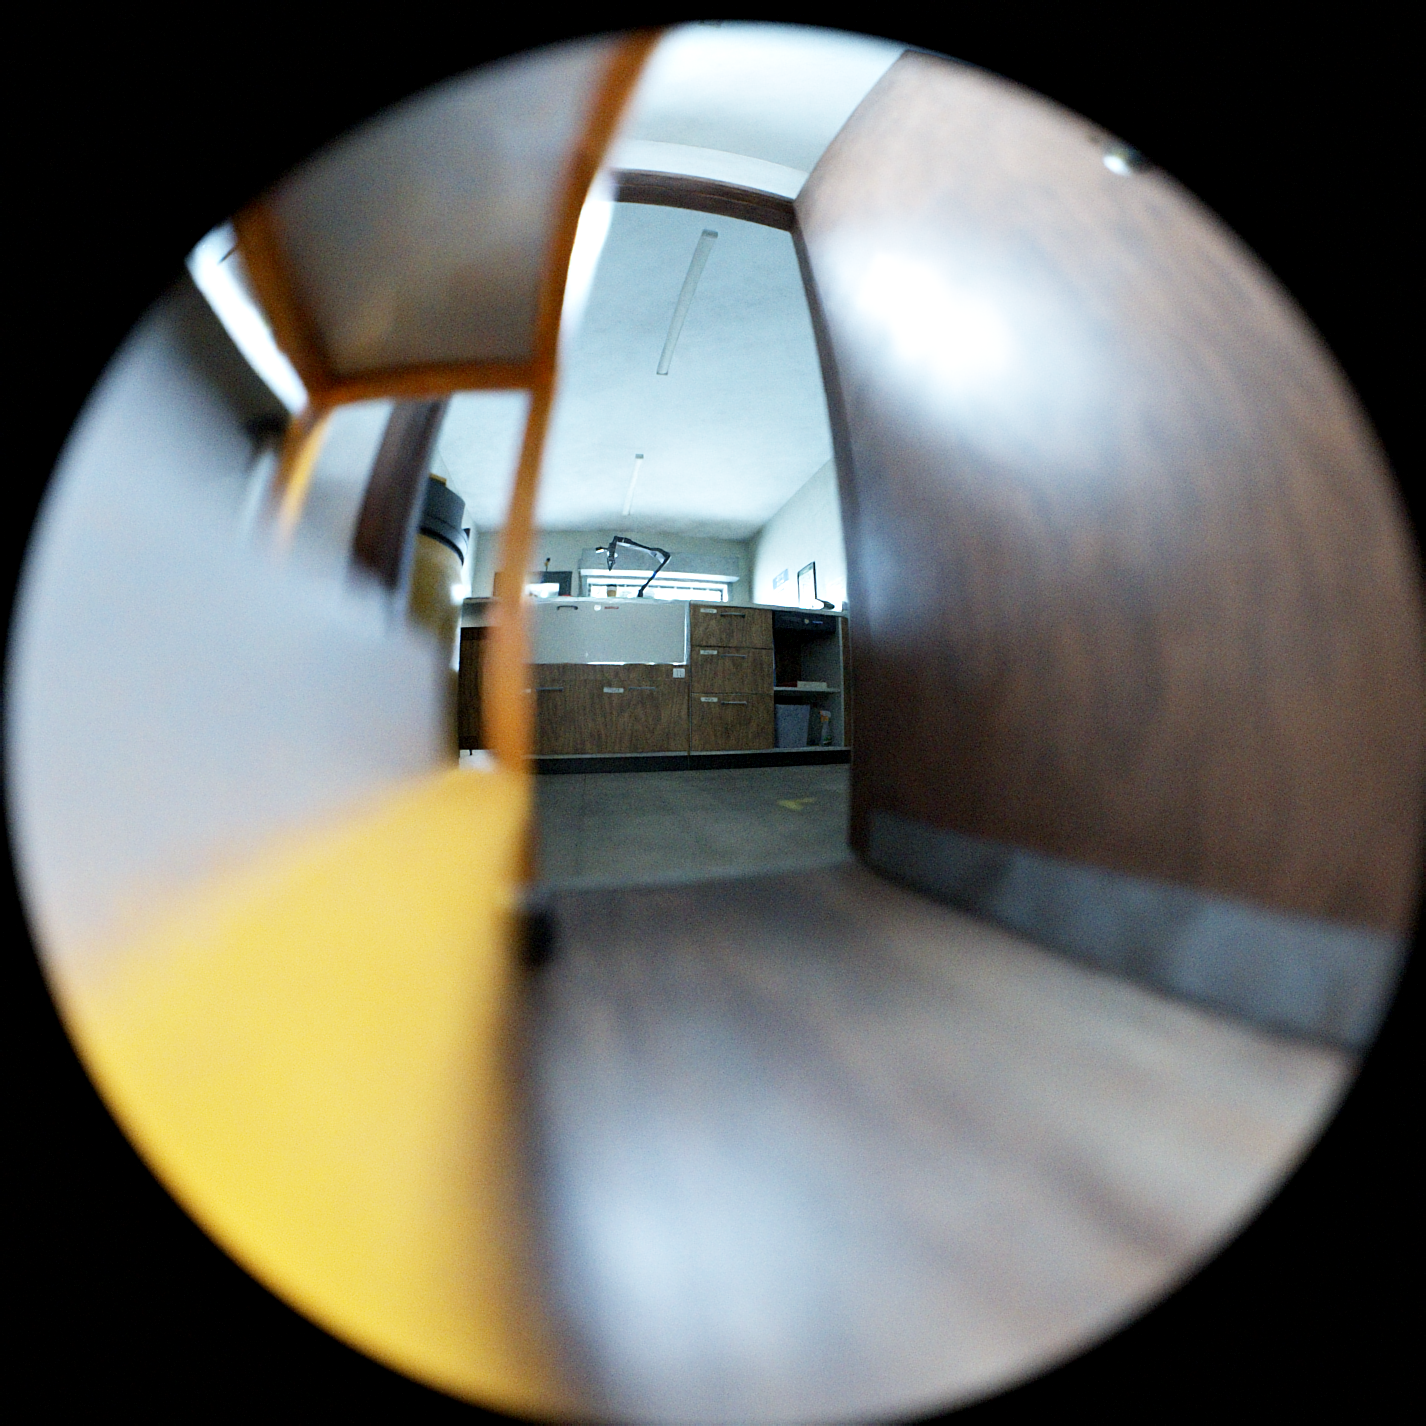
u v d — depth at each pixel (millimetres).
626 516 4631
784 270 1403
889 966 414
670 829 1090
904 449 579
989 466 429
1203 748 225
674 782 1983
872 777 736
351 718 149
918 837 616
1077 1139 131
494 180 113
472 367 362
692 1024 333
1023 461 377
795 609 2567
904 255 421
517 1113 203
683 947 483
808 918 557
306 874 79
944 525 529
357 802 152
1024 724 435
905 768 651
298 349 188
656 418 2848
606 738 2281
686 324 1850
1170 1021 190
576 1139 190
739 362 2223
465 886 119
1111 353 210
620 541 2594
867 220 456
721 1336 56
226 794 63
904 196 335
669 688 2369
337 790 133
